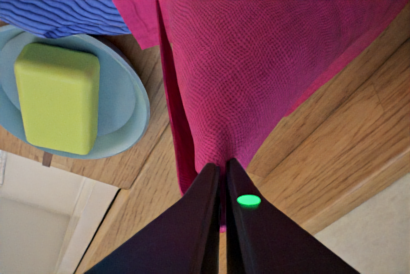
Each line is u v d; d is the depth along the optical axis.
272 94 0.103
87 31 0.202
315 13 0.111
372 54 0.223
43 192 0.814
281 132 0.280
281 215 0.065
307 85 0.118
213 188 0.079
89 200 0.452
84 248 0.563
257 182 0.331
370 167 0.206
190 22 0.109
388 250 0.197
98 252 0.469
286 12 0.107
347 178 0.222
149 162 0.318
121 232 0.421
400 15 0.201
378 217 0.213
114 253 0.054
